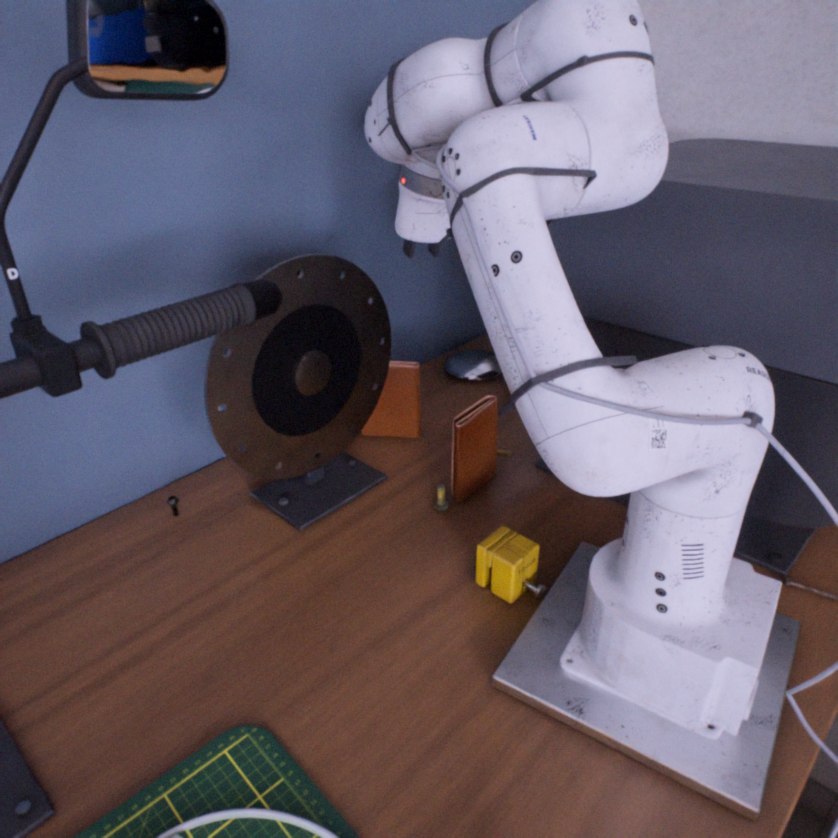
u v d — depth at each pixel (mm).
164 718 554
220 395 676
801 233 522
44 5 590
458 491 789
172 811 483
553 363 405
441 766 512
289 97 795
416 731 538
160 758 523
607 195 482
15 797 492
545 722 543
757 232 541
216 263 797
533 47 491
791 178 612
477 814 480
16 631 640
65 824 480
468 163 438
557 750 522
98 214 681
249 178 791
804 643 606
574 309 409
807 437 562
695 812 478
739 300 555
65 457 740
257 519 780
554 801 487
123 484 803
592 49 461
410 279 1053
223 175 766
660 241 592
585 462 405
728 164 682
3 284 639
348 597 669
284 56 773
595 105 465
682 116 981
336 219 907
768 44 877
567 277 660
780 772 502
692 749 505
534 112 447
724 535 481
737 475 457
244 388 695
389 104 605
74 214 664
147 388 785
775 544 714
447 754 521
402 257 1024
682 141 827
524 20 501
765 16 868
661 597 513
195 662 603
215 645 619
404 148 623
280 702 565
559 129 445
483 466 816
